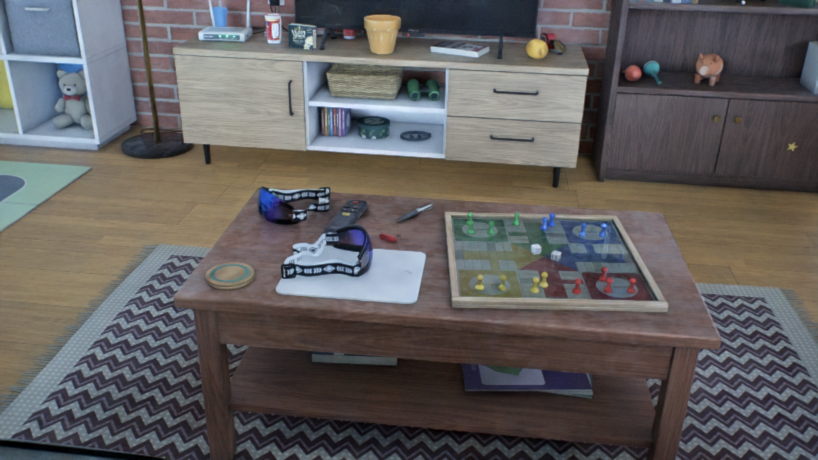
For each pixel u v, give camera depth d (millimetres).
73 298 2221
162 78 3550
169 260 2440
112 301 2205
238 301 1418
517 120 2921
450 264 1530
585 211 1826
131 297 2226
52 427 1711
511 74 2848
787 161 3016
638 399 1614
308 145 3096
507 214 1759
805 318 2209
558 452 1673
